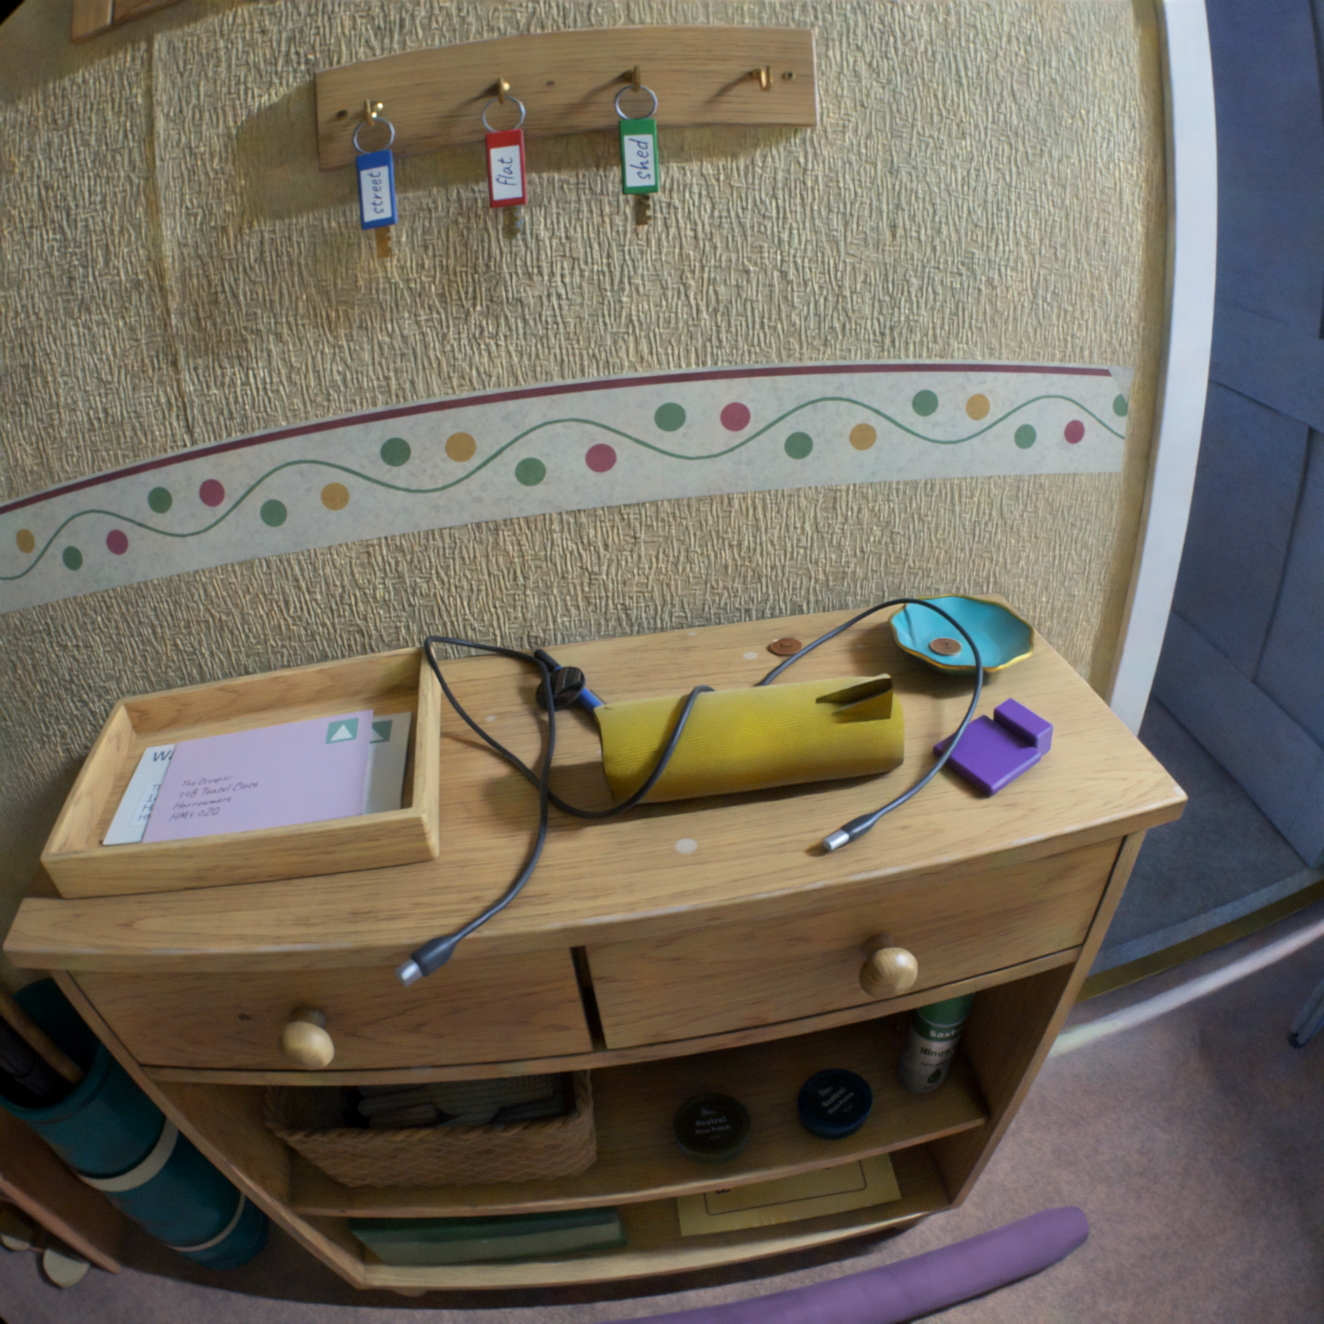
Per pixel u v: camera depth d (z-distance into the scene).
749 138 0.504
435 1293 0.849
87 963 0.390
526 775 0.521
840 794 0.498
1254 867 1.399
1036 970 0.560
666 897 0.435
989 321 0.600
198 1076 0.484
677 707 0.484
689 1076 0.799
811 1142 0.722
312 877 0.449
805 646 0.643
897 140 0.515
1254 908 1.310
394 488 0.595
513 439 0.594
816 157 0.517
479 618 0.662
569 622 0.678
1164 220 0.564
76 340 0.475
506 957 0.453
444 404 0.570
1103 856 0.504
